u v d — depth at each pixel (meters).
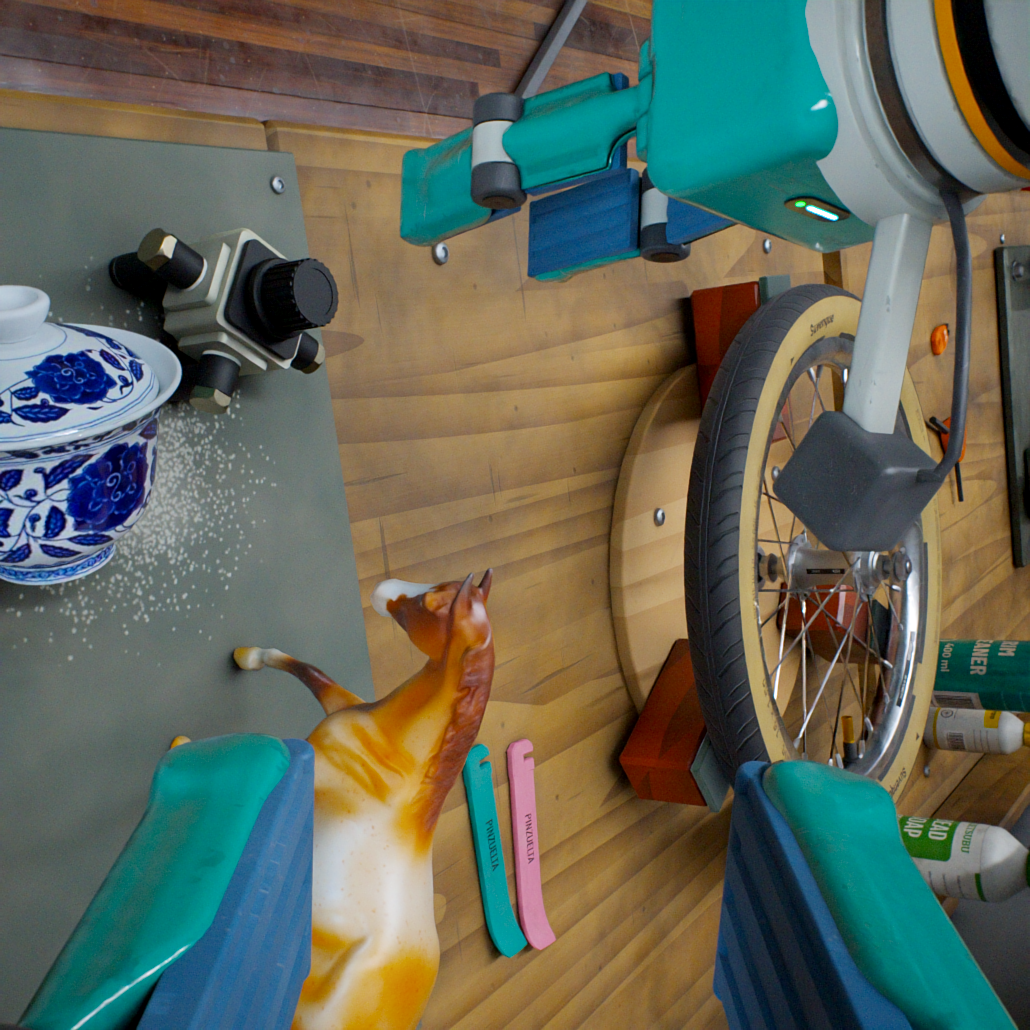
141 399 0.405
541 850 0.736
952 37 0.242
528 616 0.730
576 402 0.776
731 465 0.724
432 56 2.045
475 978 0.683
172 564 0.518
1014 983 1.022
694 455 0.743
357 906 0.438
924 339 1.323
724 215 0.303
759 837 0.108
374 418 0.624
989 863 1.016
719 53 0.275
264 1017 0.100
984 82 0.246
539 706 0.737
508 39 2.217
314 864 0.448
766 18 0.266
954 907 1.136
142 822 0.102
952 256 1.403
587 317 0.788
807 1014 0.091
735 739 0.737
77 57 1.505
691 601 0.726
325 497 0.591
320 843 0.451
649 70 0.297
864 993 0.086
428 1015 0.651
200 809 0.102
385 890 0.443
